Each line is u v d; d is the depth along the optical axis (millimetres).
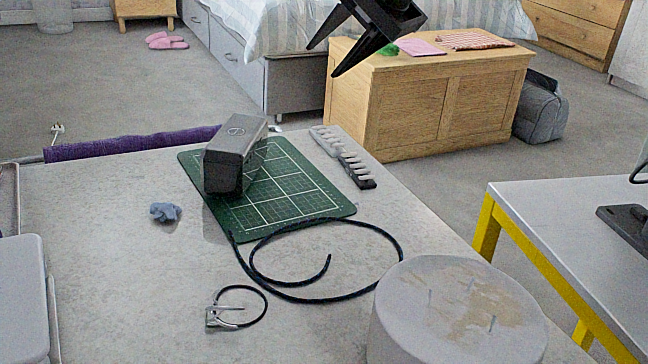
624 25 3441
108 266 592
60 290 556
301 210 708
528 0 4280
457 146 2591
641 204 816
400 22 624
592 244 717
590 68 3895
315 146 872
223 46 3084
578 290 652
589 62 3899
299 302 568
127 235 641
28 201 684
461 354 434
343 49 2342
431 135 2492
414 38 2503
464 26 2806
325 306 566
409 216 721
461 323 463
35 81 2924
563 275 678
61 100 2744
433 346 439
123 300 551
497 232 860
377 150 2390
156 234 647
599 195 830
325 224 691
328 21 629
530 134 2691
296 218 691
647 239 704
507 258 1913
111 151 830
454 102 2447
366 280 605
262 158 785
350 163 818
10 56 3211
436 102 2406
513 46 2551
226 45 3028
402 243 669
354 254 643
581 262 682
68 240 625
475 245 886
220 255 623
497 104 2580
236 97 2950
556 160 2599
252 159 728
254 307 557
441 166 2458
